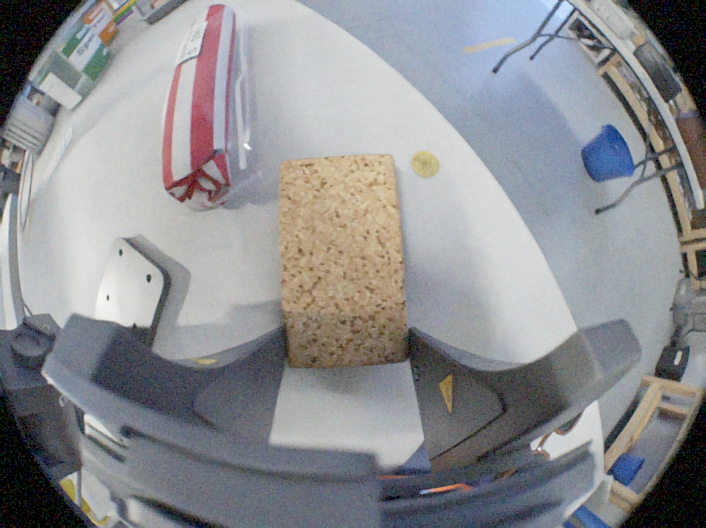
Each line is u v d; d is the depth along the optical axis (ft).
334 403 0.518
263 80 0.569
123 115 0.563
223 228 0.540
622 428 2.780
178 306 0.526
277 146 0.555
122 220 0.538
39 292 0.509
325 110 0.563
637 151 3.270
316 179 0.452
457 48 3.247
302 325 0.435
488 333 0.532
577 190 3.102
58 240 0.529
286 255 0.442
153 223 0.539
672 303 3.010
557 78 3.291
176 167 0.370
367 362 0.432
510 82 3.219
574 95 3.275
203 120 0.394
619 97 3.409
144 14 0.601
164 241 0.536
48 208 0.536
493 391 0.183
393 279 0.442
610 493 1.441
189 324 0.524
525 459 0.172
